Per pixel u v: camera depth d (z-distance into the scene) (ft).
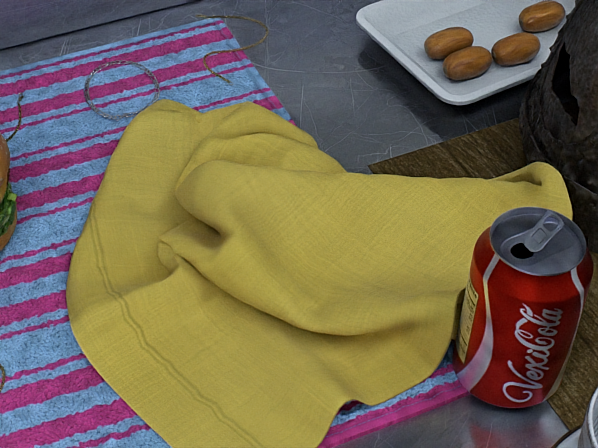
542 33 3.370
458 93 3.150
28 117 3.042
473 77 3.206
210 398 2.327
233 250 2.460
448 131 3.040
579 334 2.491
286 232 2.587
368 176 2.696
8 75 3.183
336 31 3.387
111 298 2.448
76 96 3.116
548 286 2.140
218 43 3.313
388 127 3.051
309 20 3.429
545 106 2.785
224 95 3.128
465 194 2.676
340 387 2.292
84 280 2.522
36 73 3.193
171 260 2.539
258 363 2.391
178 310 2.488
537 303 2.139
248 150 2.782
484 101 3.138
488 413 2.328
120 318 2.432
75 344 2.440
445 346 2.355
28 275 2.596
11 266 2.617
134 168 2.811
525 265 2.161
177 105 3.028
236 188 2.589
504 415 2.323
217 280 2.471
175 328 2.472
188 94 3.130
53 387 2.345
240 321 2.484
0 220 2.584
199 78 3.185
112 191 2.737
